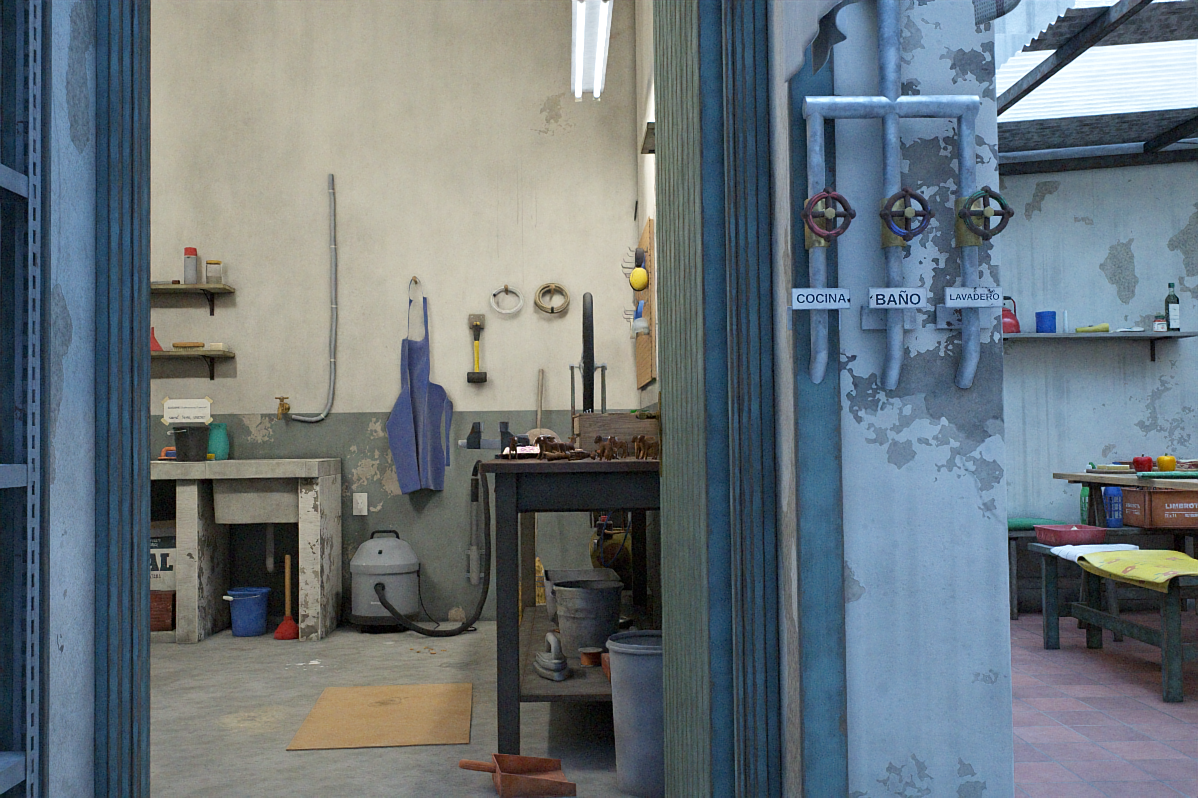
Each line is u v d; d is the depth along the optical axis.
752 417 1.859
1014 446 6.200
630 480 3.427
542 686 3.512
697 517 2.075
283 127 6.163
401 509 6.105
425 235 6.162
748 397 1.861
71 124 1.766
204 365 6.108
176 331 6.110
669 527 2.649
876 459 1.706
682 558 2.356
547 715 3.987
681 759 2.430
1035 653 4.992
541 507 3.417
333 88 6.177
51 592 1.678
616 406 6.155
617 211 6.192
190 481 5.548
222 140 6.152
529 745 3.599
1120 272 6.249
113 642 1.821
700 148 1.969
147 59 1.896
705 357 1.956
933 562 1.703
